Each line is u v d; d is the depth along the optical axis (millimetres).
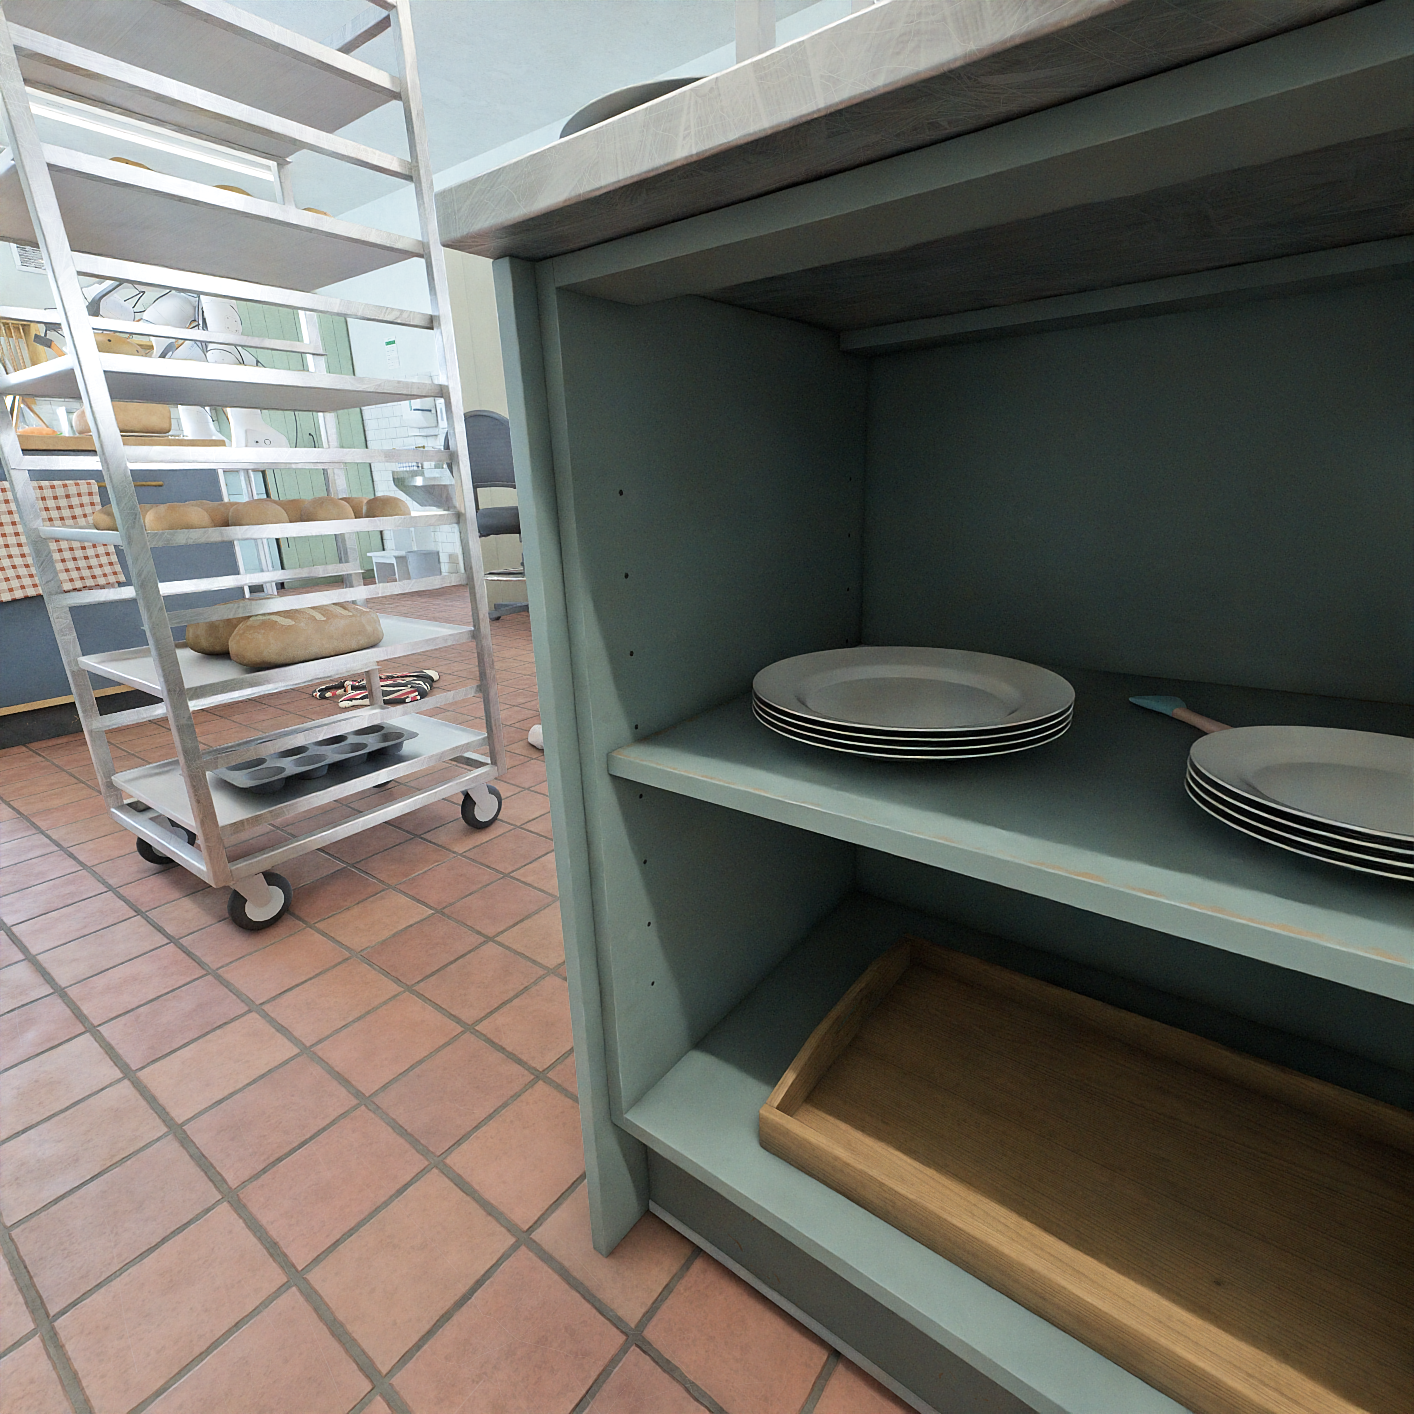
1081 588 795
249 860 1267
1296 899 382
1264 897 384
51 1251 791
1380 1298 538
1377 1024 739
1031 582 824
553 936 1274
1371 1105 652
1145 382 719
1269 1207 600
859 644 963
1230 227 509
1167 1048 740
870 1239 589
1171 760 559
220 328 2885
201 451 1147
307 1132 912
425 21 3285
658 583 635
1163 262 590
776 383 730
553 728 595
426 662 3268
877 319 756
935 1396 615
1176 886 396
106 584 2389
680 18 3310
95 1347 703
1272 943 360
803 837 918
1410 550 641
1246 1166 634
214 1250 781
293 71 1239
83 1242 798
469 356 4028
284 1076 999
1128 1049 758
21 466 1330
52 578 1384
